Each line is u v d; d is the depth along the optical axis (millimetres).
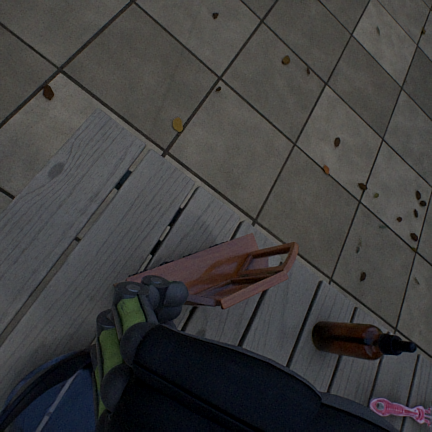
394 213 1662
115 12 1213
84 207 332
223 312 374
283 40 1567
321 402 104
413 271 1635
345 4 1838
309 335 418
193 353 113
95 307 318
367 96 1756
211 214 392
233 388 105
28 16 1072
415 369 491
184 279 289
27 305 913
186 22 1342
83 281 318
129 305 142
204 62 1342
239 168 1311
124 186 354
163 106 1220
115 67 1169
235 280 295
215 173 1259
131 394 121
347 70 1727
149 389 119
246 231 409
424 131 1924
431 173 1868
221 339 367
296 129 1487
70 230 322
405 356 483
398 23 2041
